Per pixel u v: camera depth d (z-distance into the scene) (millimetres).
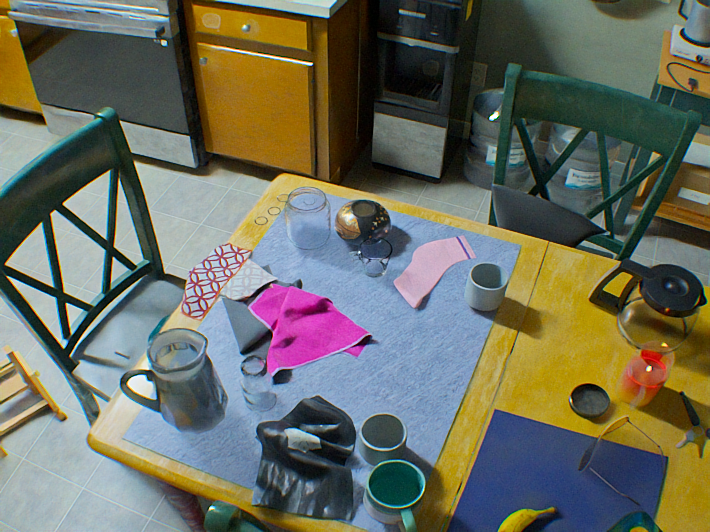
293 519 1196
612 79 2616
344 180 2894
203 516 1729
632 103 1698
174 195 2826
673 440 1295
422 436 1305
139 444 1279
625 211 2611
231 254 1602
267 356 1398
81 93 2724
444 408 1346
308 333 1443
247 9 2223
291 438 1243
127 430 1298
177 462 1260
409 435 1307
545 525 1182
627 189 1850
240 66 2417
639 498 1211
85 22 2343
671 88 2149
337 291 1536
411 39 2387
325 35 2219
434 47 2379
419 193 2849
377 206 1602
